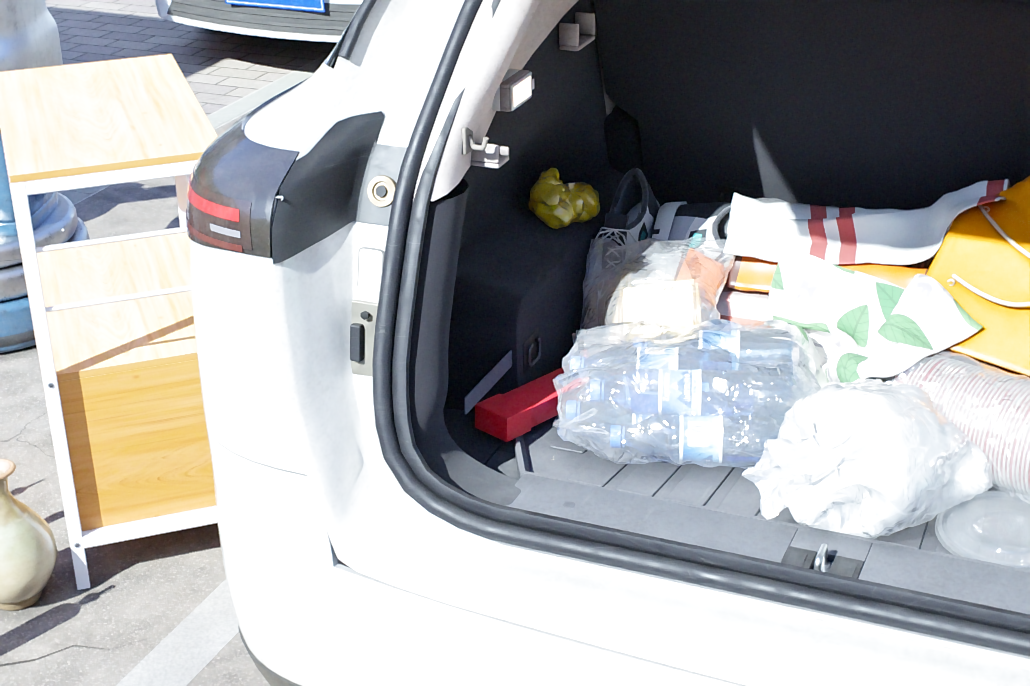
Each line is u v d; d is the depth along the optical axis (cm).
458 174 204.7
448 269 205.5
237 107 610.2
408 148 202.1
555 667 193.1
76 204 518.6
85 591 318.3
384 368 202.9
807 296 237.9
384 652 206.6
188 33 713.7
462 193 210.1
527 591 198.1
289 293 200.7
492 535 200.3
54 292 336.9
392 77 210.3
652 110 259.1
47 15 415.4
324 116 204.8
